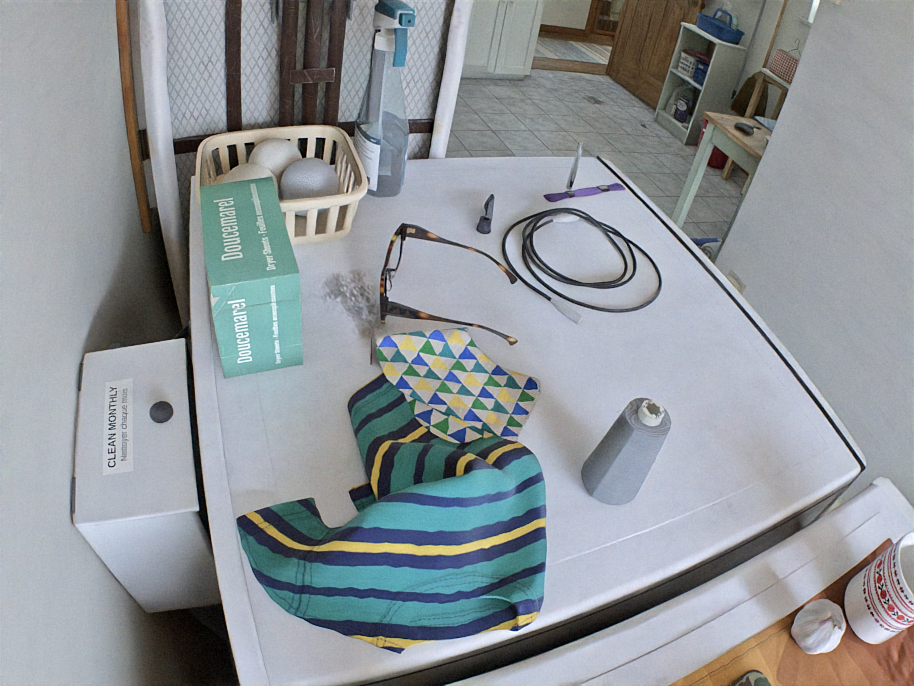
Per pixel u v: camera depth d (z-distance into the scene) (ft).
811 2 8.541
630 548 1.508
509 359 1.959
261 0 2.167
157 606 1.833
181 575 1.711
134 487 1.462
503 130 10.851
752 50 10.496
